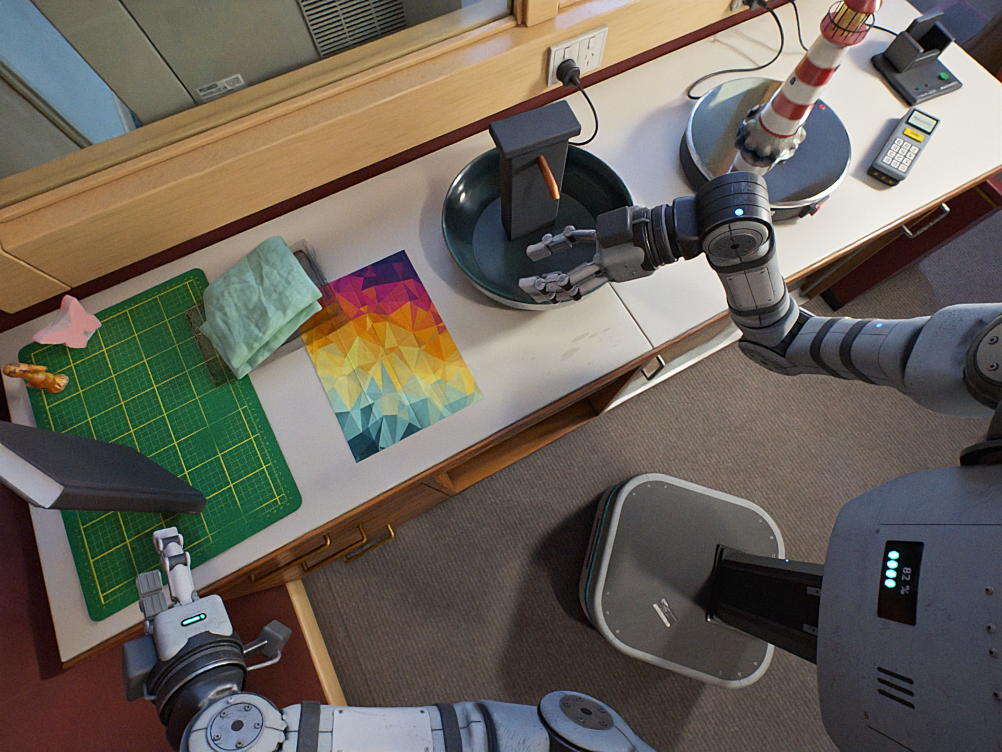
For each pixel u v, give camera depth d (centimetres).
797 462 146.7
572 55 81.1
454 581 135.7
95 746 62.0
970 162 84.6
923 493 40.8
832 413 151.7
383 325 74.1
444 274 77.1
